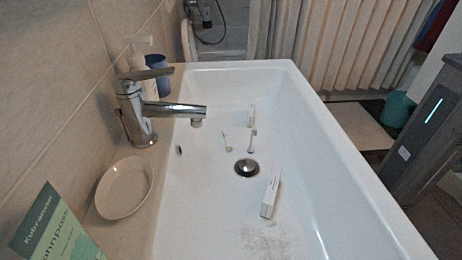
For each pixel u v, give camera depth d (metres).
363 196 0.362
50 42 0.289
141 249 0.298
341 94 2.090
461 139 0.618
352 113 1.967
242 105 0.745
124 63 0.527
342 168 0.415
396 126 1.801
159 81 0.565
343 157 0.423
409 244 0.299
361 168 0.400
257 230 0.420
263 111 0.717
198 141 0.602
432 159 0.680
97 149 0.391
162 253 0.323
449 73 0.610
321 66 1.760
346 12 1.547
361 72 1.787
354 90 1.889
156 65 0.537
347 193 0.394
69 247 0.216
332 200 0.422
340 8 1.488
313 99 0.580
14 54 0.236
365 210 0.354
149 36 0.422
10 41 0.232
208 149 0.587
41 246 0.188
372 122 1.865
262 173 0.527
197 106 0.419
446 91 0.616
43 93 0.273
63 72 0.312
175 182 0.430
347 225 0.379
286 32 1.607
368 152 1.605
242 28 2.314
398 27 1.623
